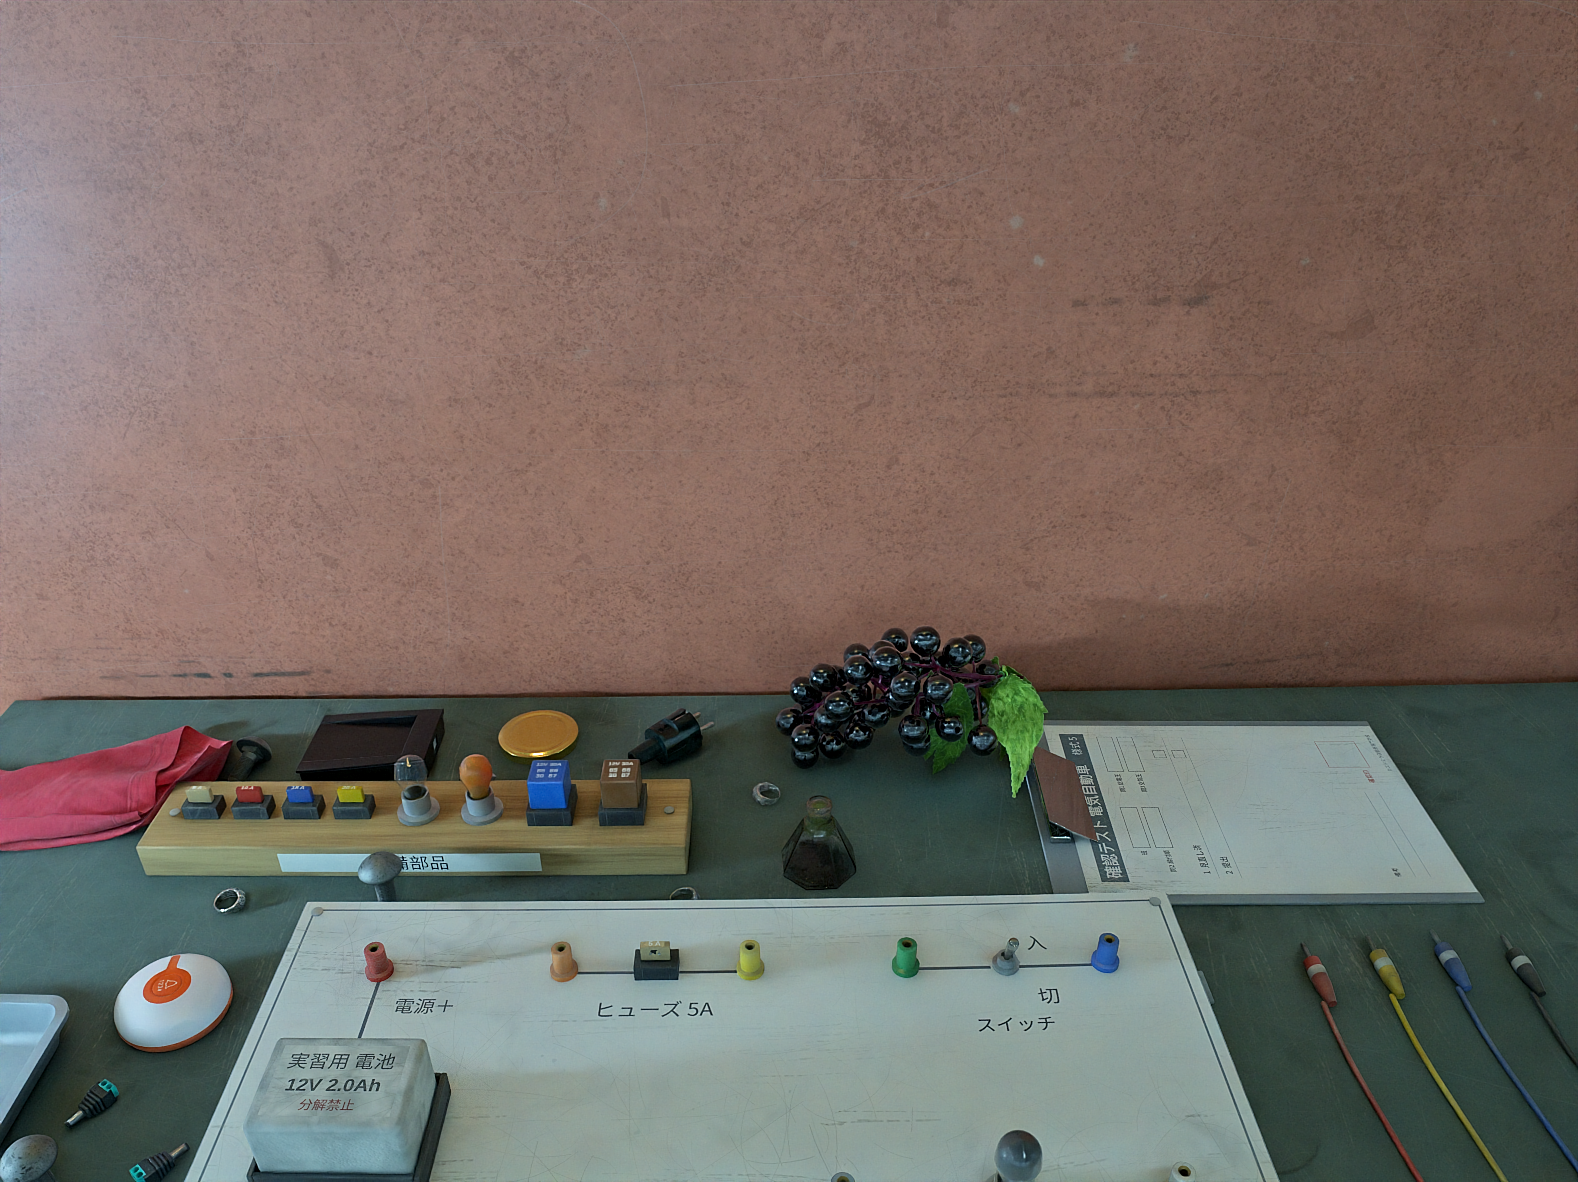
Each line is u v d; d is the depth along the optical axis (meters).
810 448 0.994
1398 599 1.078
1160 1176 0.627
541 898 0.874
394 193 0.883
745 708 1.083
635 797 0.890
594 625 1.078
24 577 1.043
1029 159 0.879
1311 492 1.022
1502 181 0.889
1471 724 1.055
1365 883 0.877
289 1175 0.608
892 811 0.959
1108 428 0.989
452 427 0.979
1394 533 1.043
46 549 1.029
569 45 0.833
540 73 0.843
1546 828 0.931
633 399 0.970
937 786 0.986
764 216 0.897
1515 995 0.785
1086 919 0.793
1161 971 0.753
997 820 0.949
